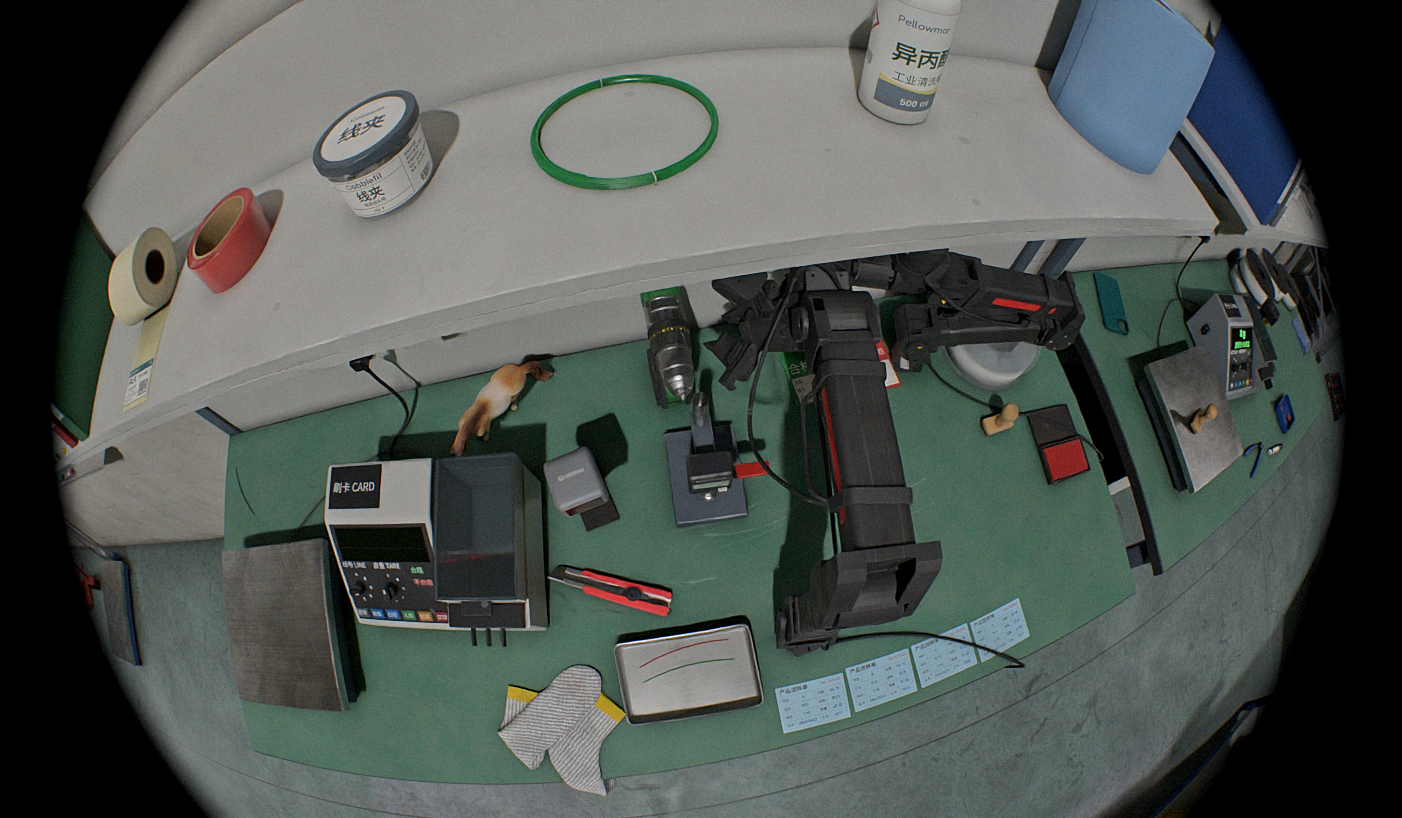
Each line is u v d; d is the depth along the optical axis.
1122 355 0.985
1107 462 1.524
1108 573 0.792
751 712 0.734
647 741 0.715
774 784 1.355
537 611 0.739
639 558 0.835
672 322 0.745
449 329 0.397
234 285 0.395
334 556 0.795
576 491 0.683
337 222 0.418
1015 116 0.481
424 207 0.417
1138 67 0.344
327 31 0.342
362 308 0.375
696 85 0.478
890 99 0.433
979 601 0.792
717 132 0.446
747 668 0.760
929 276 0.697
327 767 0.643
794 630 0.662
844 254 0.422
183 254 0.427
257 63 0.325
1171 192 0.457
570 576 0.816
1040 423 0.918
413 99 0.370
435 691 0.733
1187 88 0.317
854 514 0.412
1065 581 0.794
